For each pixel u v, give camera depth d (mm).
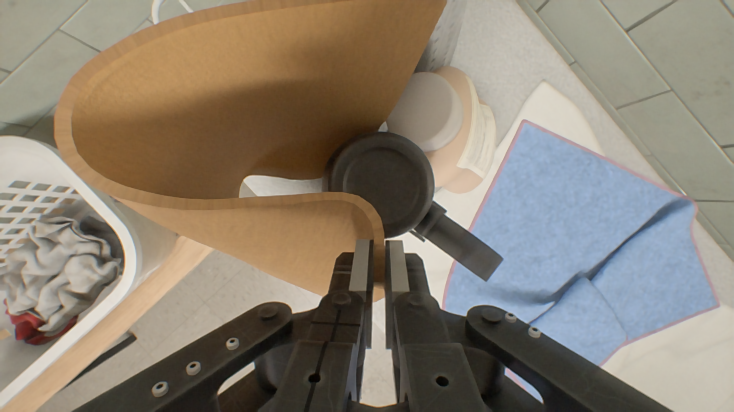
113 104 114
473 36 393
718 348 422
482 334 81
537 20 554
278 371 87
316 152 292
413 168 148
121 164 126
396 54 147
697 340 421
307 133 258
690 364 423
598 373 70
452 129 237
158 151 150
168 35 103
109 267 734
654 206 406
